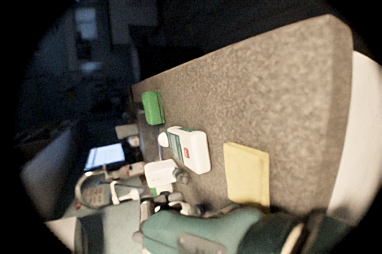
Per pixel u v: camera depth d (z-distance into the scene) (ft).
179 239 0.383
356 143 0.460
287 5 2.947
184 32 6.958
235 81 0.519
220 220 0.396
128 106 3.102
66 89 10.189
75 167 4.126
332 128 0.328
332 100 0.303
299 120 0.362
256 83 0.447
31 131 4.863
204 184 0.921
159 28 9.571
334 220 0.283
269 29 3.488
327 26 0.260
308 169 0.364
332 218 0.290
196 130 0.790
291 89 0.362
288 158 0.409
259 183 0.466
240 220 0.365
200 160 0.745
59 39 9.519
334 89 0.299
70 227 1.633
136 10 7.902
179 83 0.916
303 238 0.280
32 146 3.277
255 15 3.691
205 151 0.753
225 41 4.861
